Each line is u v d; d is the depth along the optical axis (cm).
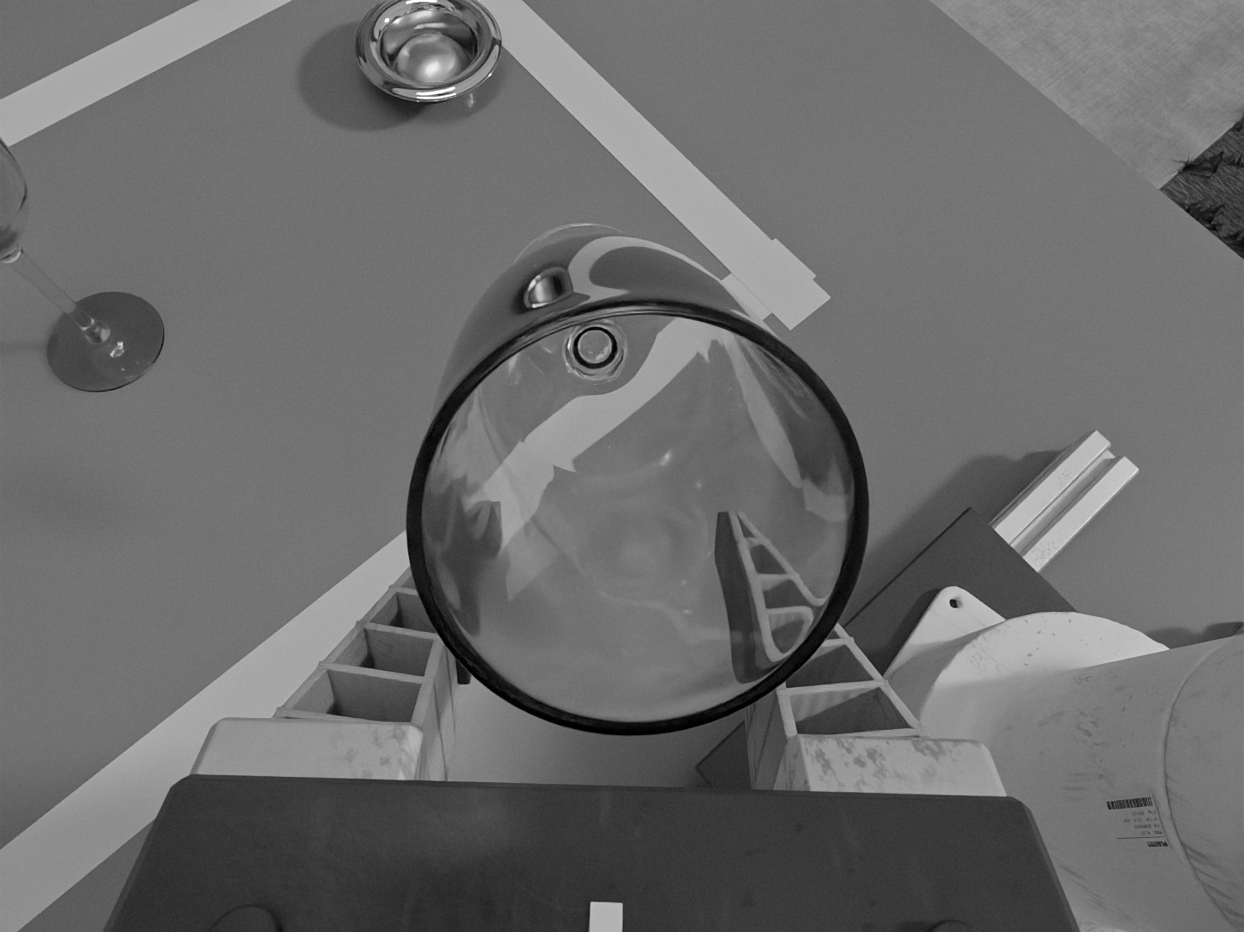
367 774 10.2
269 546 41.5
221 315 45.5
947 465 45.0
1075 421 46.3
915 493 44.3
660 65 52.9
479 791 8.6
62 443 42.6
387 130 50.1
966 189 51.1
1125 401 46.9
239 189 48.2
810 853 8.2
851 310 47.8
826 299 47.9
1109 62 153.9
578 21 53.7
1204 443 46.3
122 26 51.5
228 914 7.3
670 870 8.0
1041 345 47.7
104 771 37.7
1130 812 20.9
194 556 41.1
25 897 35.9
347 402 44.2
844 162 51.2
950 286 48.7
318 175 48.8
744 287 47.9
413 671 13.3
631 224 48.9
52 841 36.7
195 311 45.5
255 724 10.6
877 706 12.5
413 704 12.3
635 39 53.5
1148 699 21.4
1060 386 46.9
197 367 44.4
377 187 48.7
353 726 10.7
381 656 13.2
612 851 8.1
